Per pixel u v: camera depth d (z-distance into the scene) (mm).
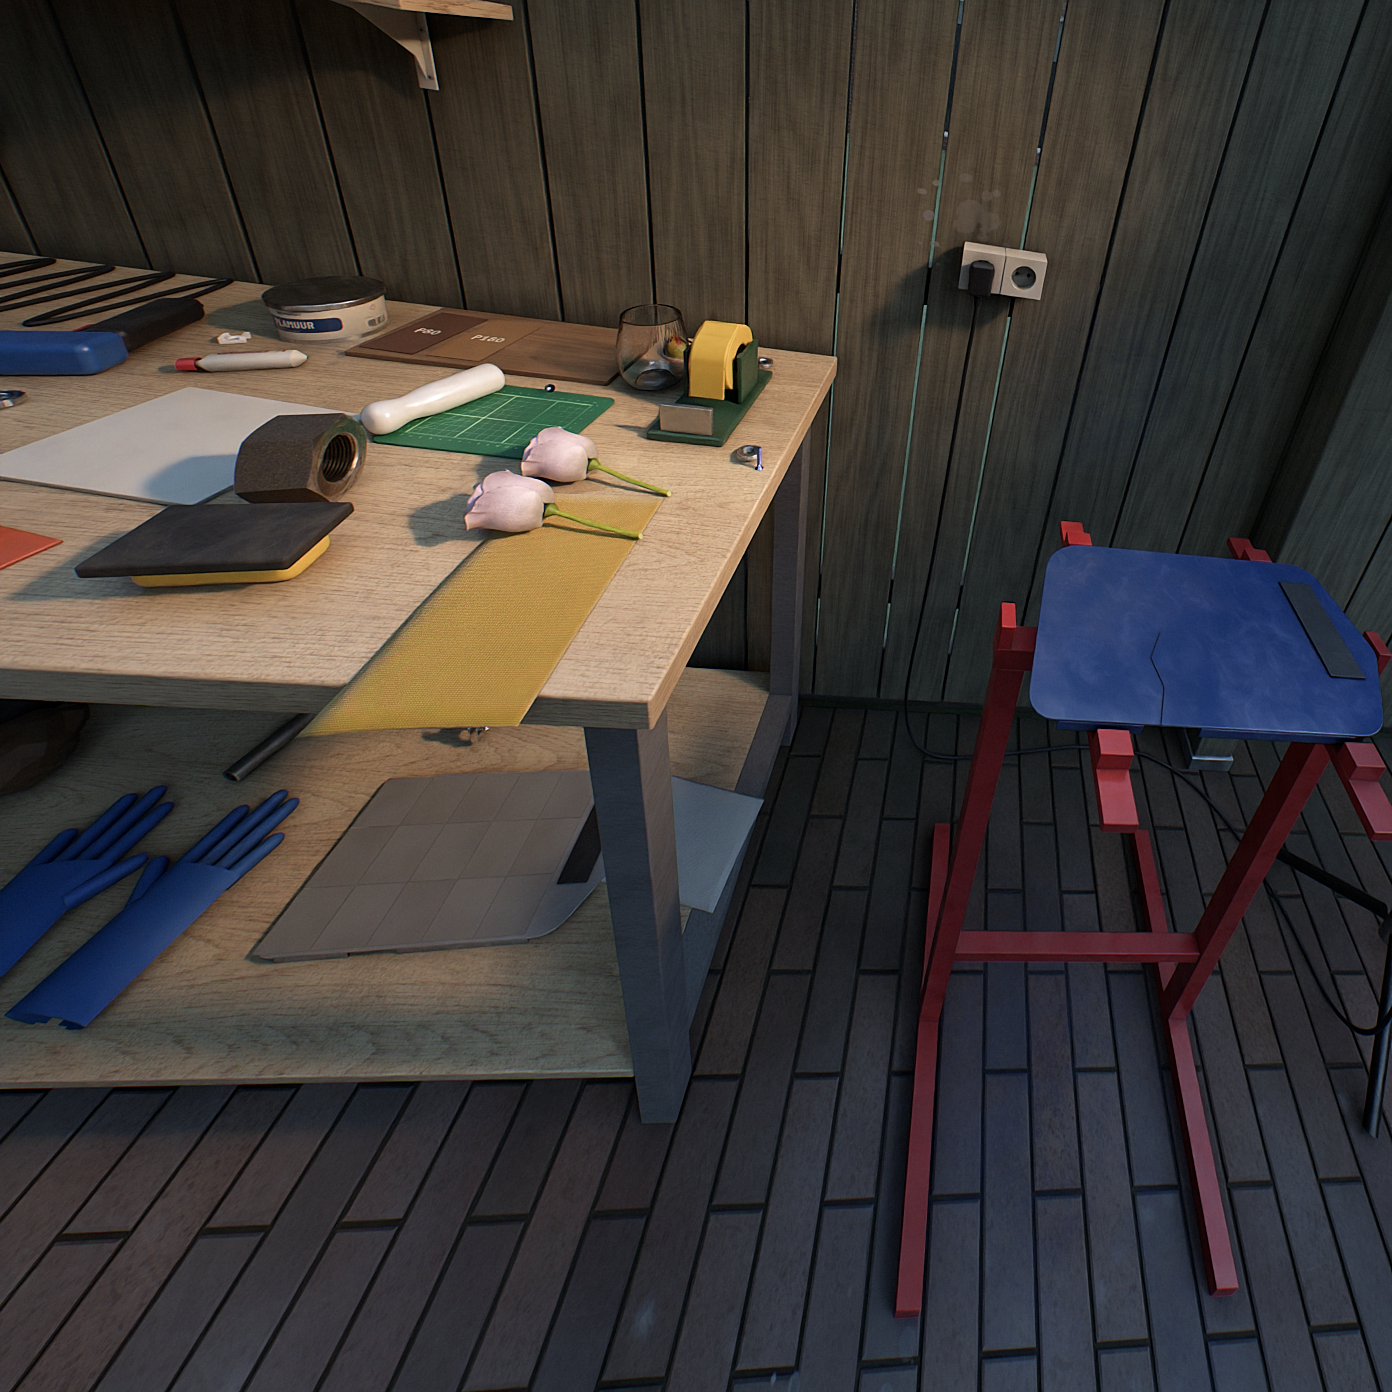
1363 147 929
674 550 581
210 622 449
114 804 855
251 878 824
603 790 533
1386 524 1229
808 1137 803
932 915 1010
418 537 545
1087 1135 846
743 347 821
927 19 823
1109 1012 966
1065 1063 904
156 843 839
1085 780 1275
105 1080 665
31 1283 634
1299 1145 871
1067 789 1254
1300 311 1030
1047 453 1110
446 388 687
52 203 843
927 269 961
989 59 847
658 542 586
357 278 838
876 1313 700
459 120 834
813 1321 689
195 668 420
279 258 891
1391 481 1187
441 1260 684
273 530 484
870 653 1274
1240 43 860
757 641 1242
